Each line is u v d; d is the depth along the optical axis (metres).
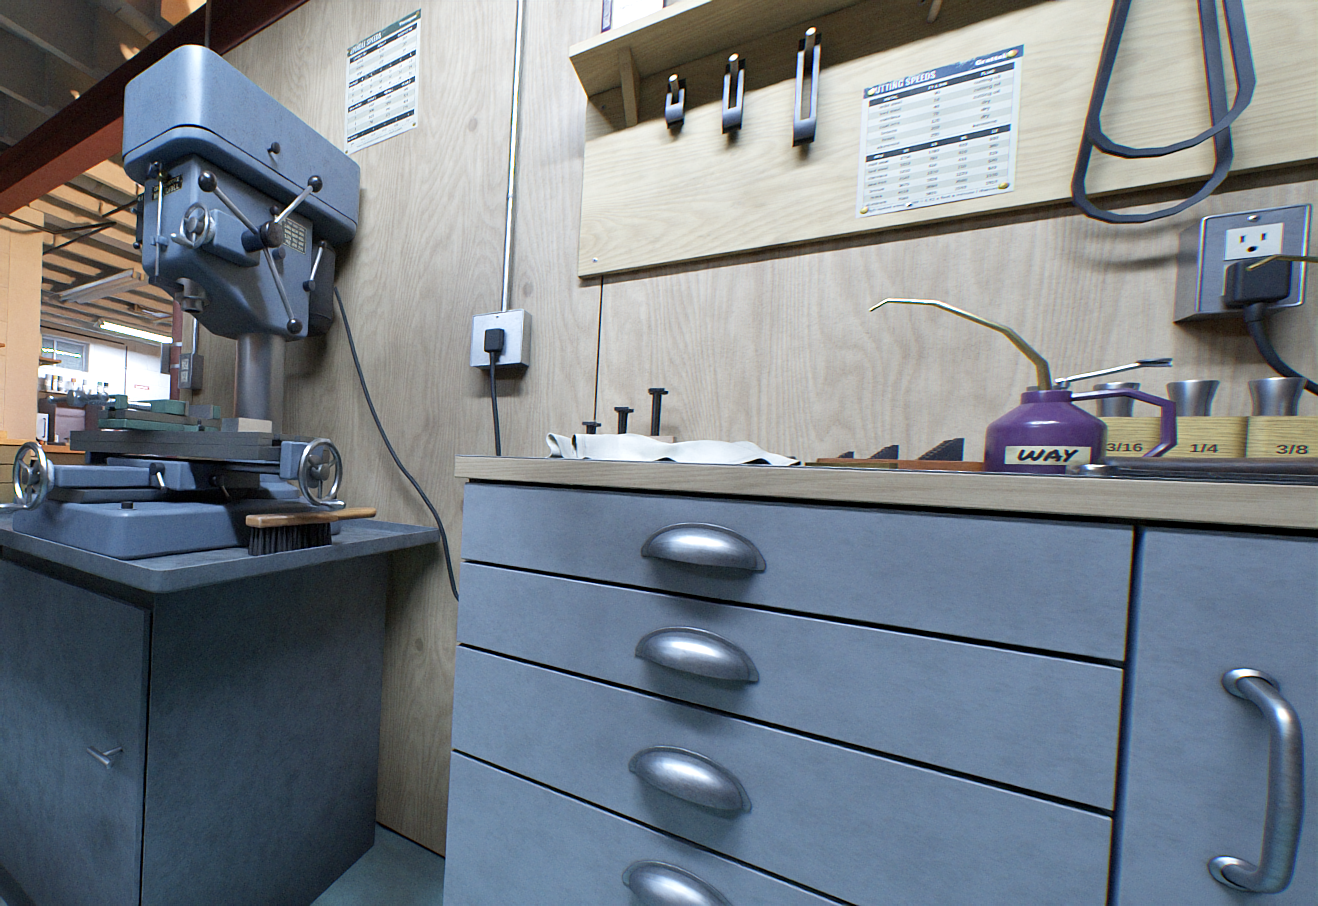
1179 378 0.667
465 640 0.728
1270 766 0.350
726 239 0.930
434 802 1.272
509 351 1.123
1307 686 0.363
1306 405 0.616
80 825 0.888
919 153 0.790
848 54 0.839
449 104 1.275
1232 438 0.586
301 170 1.194
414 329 1.323
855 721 0.496
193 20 1.885
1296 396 0.574
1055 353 0.726
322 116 1.512
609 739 0.620
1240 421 0.583
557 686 0.655
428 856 1.270
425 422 1.301
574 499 0.646
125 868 0.807
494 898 0.698
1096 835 0.414
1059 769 0.425
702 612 0.568
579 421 1.089
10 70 2.322
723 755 0.555
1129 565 0.407
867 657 0.492
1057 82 0.715
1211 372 0.654
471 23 1.244
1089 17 0.700
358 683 1.214
